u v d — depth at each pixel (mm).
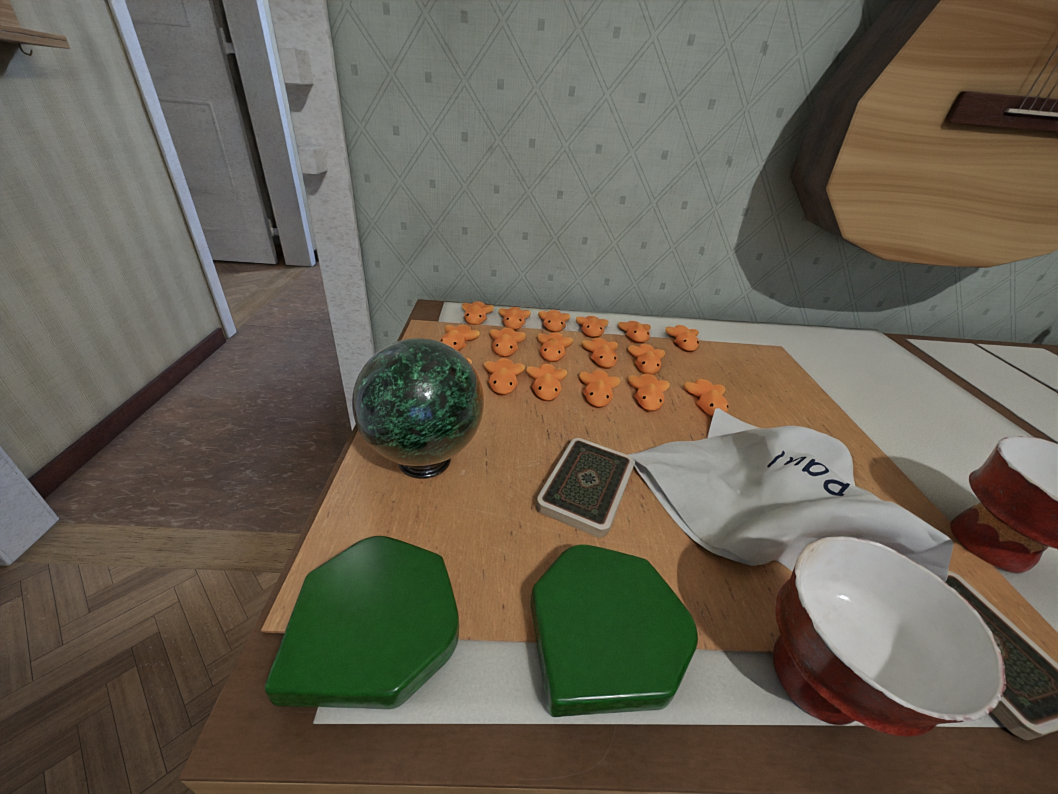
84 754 827
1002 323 733
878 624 250
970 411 529
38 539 1168
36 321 1232
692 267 679
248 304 2344
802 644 223
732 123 571
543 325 625
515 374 502
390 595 264
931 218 518
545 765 224
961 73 441
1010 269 681
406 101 557
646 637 256
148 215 1578
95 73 1356
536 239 655
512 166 599
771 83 547
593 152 590
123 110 1456
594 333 590
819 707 244
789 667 255
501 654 265
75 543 1166
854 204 509
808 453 377
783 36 521
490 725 236
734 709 251
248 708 234
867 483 408
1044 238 532
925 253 541
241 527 1242
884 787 228
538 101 557
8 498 1091
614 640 253
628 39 522
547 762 225
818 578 260
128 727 863
